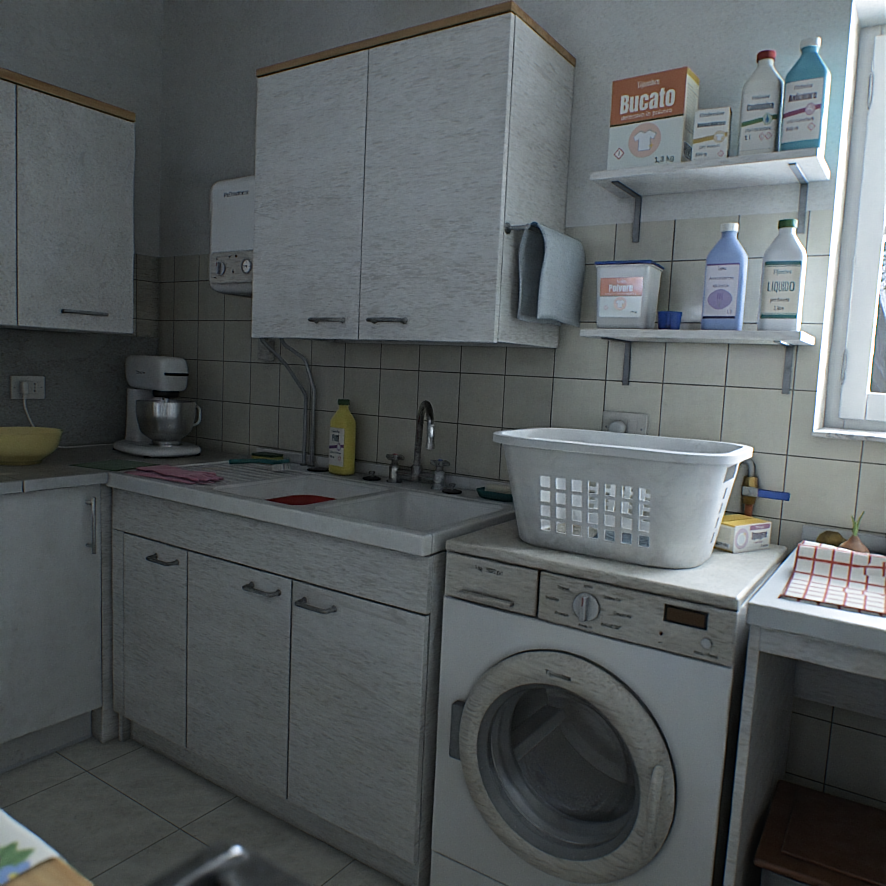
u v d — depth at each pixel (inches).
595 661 54.88
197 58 107.72
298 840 73.41
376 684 65.53
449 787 63.17
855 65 66.30
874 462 62.60
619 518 56.14
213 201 91.82
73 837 71.97
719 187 67.39
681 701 51.41
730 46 66.94
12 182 84.06
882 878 48.07
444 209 69.14
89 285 93.00
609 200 74.26
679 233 70.59
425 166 70.04
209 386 110.51
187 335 112.69
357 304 75.74
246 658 75.14
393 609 63.91
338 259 76.81
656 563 55.46
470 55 66.57
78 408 106.65
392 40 71.15
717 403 69.60
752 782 51.55
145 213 112.78
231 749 77.41
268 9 99.11
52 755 86.51
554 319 68.35
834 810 55.74
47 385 102.56
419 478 85.99
